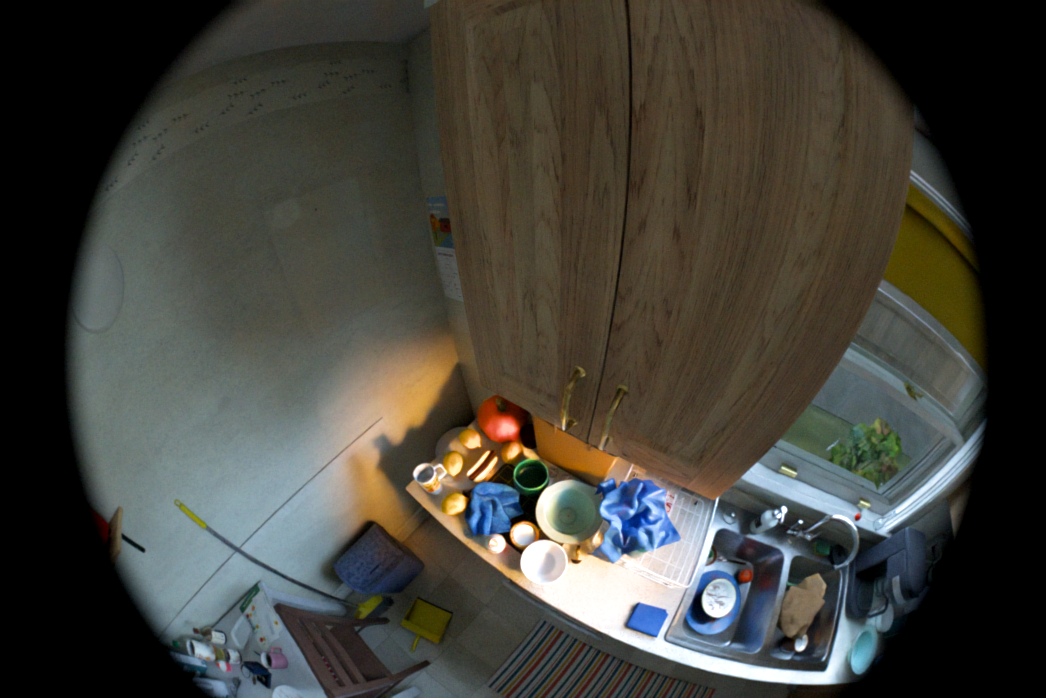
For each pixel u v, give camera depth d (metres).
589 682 0.750
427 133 0.684
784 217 0.146
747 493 0.711
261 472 0.624
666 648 0.425
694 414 0.324
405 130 0.678
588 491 0.817
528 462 0.929
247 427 0.565
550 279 0.358
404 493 1.368
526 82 0.201
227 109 0.192
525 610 1.143
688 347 0.286
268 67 0.206
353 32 0.291
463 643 0.967
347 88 0.437
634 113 0.173
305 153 0.463
